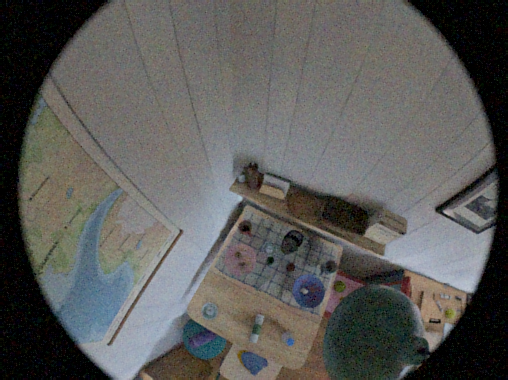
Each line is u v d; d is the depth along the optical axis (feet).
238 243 3.701
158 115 1.231
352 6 0.928
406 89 1.199
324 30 1.168
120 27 0.660
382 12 0.859
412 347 0.594
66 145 0.682
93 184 0.918
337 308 1.064
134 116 1.044
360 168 2.110
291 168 2.731
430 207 1.954
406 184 1.920
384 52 1.080
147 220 1.527
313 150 2.255
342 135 1.885
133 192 1.263
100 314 1.204
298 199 2.850
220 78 1.713
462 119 1.060
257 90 1.924
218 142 2.258
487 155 1.077
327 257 3.590
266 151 2.686
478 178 1.275
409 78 1.121
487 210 1.374
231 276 3.332
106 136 0.913
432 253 2.618
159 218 1.687
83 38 0.525
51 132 0.582
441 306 2.886
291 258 3.569
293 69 1.560
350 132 1.808
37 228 0.617
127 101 0.947
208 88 1.620
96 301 1.142
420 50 0.914
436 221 2.058
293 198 2.856
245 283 3.273
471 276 2.448
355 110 1.594
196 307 2.984
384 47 1.052
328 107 1.710
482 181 1.219
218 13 1.215
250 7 1.226
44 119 0.525
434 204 1.884
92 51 0.605
